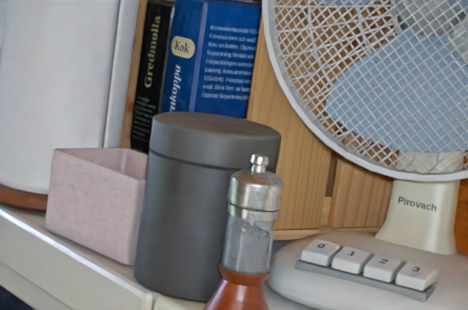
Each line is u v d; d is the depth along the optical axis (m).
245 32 1.083
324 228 1.043
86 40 1.018
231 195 0.787
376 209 1.061
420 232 0.944
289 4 0.950
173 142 0.827
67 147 1.033
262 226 0.854
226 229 0.831
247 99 1.100
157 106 1.125
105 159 1.010
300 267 0.861
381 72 0.846
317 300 0.847
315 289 0.848
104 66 1.034
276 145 0.847
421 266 0.843
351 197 1.039
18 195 1.035
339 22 0.985
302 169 0.998
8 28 1.039
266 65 0.950
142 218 0.862
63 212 0.962
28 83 1.025
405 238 0.947
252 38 1.089
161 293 0.845
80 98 1.027
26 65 1.023
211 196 0.824
